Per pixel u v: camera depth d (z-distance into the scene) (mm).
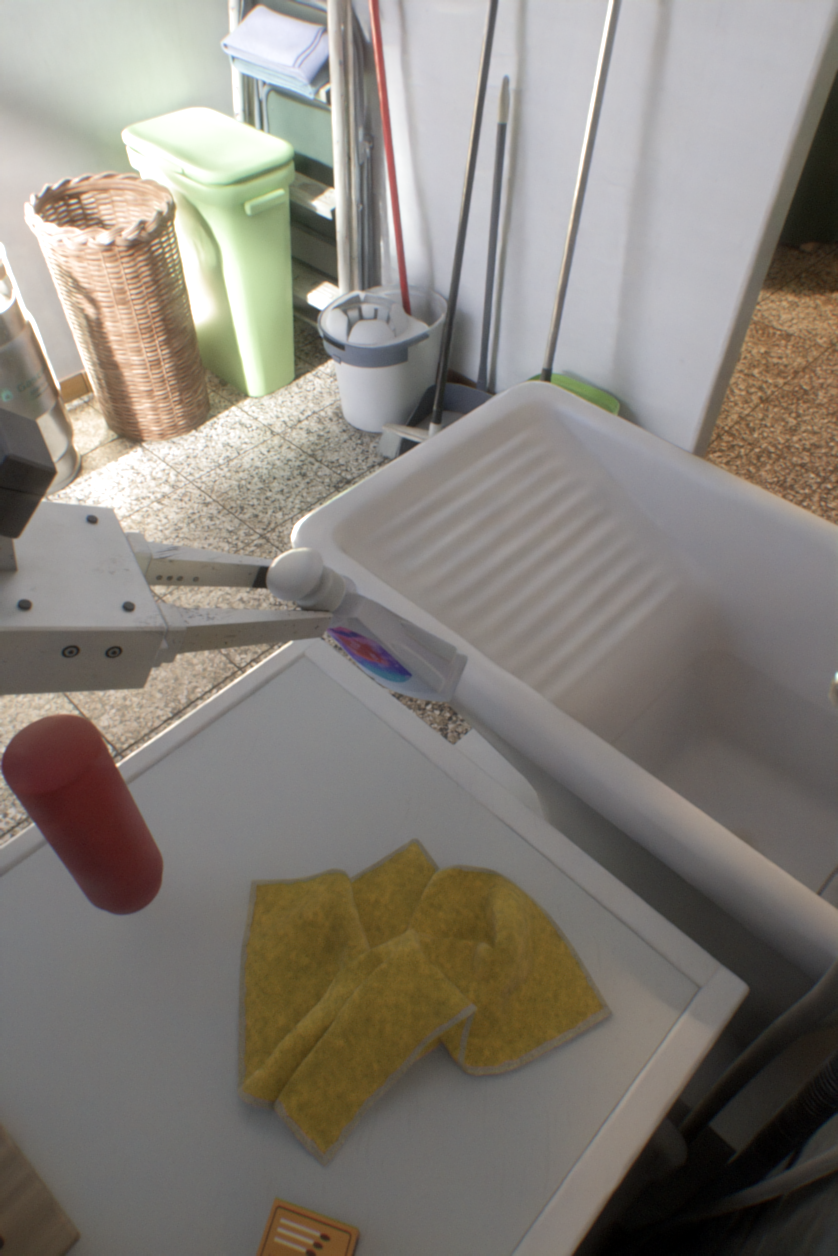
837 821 959
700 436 2042
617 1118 524
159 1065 545
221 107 2391
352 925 580
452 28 1912
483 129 1995
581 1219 492
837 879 912
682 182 1725
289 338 2486
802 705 930
